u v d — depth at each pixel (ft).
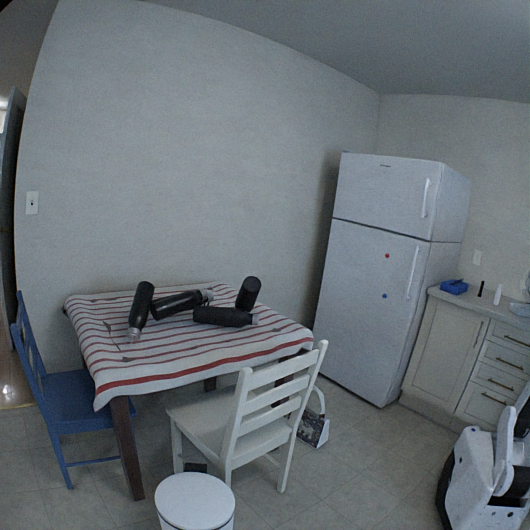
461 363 5.955
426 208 5.872
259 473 4.916
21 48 4.941
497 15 2.793
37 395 3.098
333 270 7.770
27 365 2.967
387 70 6.738
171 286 6.003
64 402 3.726
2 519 2.345
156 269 6.149
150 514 3.629
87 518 3.161
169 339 4.163
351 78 7.921
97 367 3.154
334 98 7.745
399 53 5.563
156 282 6.220
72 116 4.288
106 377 3.054
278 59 6.380
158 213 5.863
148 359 3.604
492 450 3.860
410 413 6.908
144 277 6.030
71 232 4.898
